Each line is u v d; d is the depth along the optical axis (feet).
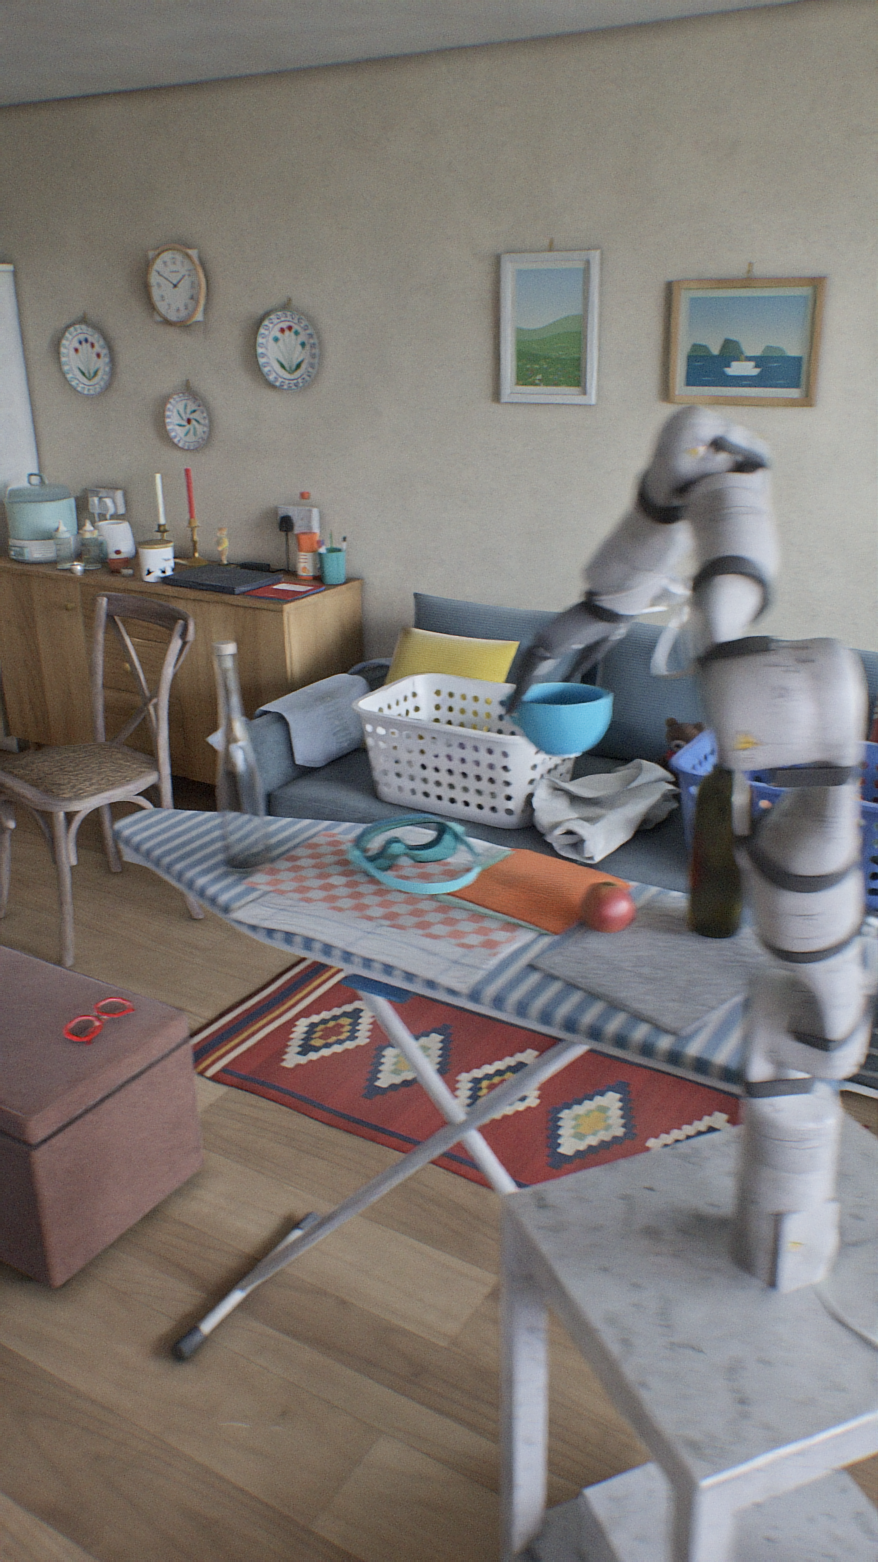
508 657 11.660
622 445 11.589
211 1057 9.695
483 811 10.226
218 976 10.879
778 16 9.817
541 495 12.191
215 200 13.125
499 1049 9.725
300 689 11.879
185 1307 7.343
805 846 3.278
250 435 13.854
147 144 13.360
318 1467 6.337
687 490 3.873
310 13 9.729
